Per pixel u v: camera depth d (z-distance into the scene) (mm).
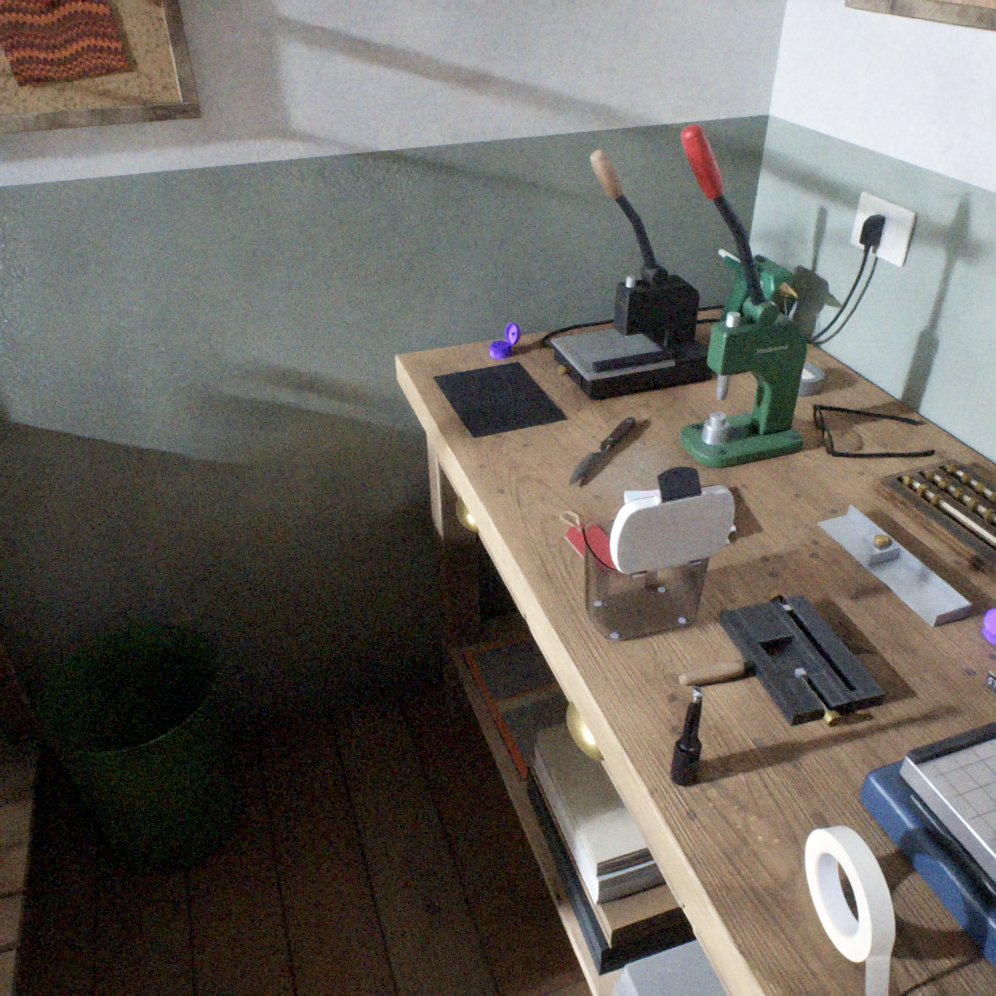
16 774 1554
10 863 1412
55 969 1487
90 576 1567
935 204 1214
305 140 1291
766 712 843
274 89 1240
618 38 1361
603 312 1624
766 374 1171
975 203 1152
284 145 1285
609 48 1365
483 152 1388
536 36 1319
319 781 1795
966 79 1127
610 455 1227
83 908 1575
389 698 1977
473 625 1788
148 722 1747
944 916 674
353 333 1482
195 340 1398
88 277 1294
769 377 1176
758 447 1206
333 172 1328
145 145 1225
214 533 1605
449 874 1622
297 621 1783
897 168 1267
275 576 1703
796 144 1465
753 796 765
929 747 707
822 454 1223
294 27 1207
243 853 1662
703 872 707
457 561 1679
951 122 1162
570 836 1287
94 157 1212
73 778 1480
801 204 1483
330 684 1910
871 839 729
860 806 756
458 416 1321
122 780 1440
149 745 1412
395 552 1770
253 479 1570
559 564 1030
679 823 744
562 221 1497
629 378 1352
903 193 1265
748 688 868
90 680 1620
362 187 1355
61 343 1332
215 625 1719
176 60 1166
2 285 1261
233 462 1539
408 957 1497
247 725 1894
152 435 1461
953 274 1209
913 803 702
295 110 1264
